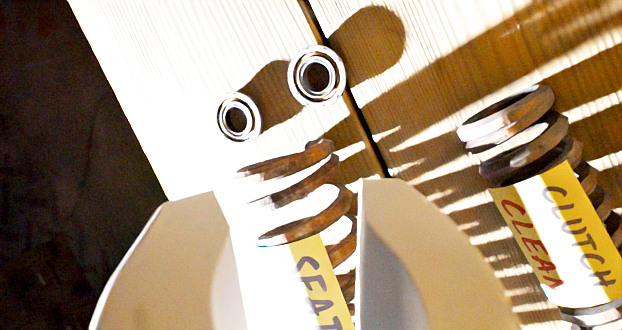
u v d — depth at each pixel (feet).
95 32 1.082
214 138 1.023
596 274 0.643
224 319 0.360
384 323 0.395
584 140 0.731
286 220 1.003
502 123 0.644
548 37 0.713
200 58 0.983
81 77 5.013
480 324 0.282
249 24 0.915
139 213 5.204
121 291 0.327
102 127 5.083
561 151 0.712
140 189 5.098
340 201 0.806
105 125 5.057
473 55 0.764
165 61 1.022
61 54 5.044
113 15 1.047
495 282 0.311
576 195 0.635
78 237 5.757
